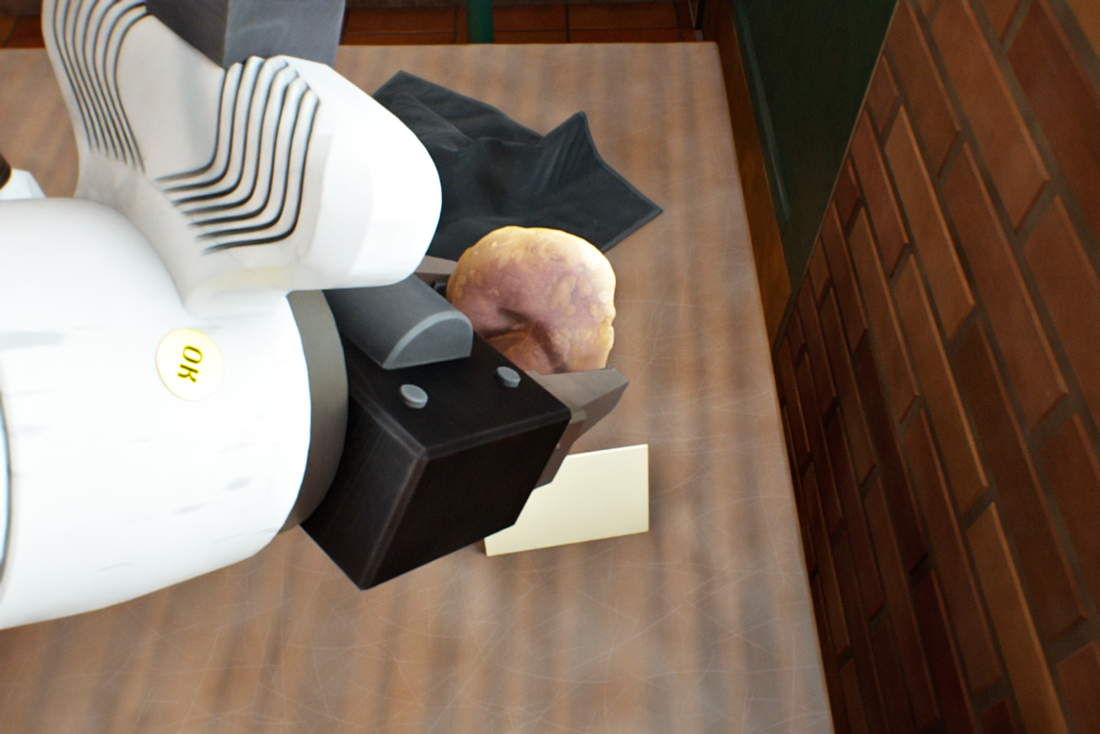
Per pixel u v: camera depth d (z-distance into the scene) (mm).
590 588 473
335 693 444
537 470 215
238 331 154
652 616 464
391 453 172
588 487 467
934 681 788
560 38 1952
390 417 173
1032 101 606
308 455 171
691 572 477
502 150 612
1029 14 608
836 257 1024
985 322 682
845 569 1015
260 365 156
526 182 615
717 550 484
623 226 617
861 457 955
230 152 137
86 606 150
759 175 1436
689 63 718
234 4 130
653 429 527
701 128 675
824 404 1080
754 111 1465
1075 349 562
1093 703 551
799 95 1246
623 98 695
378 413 174
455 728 434
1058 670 589
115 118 153
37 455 126
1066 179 568
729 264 598
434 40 1953
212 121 137
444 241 607
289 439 162
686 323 571
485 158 620
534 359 274
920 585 808
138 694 444
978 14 684
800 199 1210
